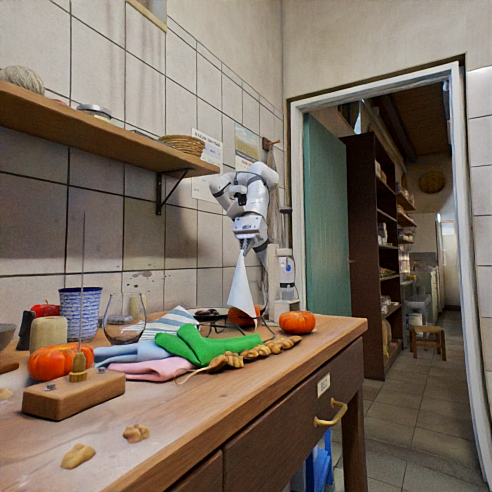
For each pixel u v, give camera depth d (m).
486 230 1.883
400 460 1.988
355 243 3.415
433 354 4.166
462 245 1.929
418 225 7.528
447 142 6.960
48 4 1.061
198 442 0.406
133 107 1.307
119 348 0.619
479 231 1.896
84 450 0.352
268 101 2.286
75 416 0.451
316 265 2.526
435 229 7.385
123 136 0.995
